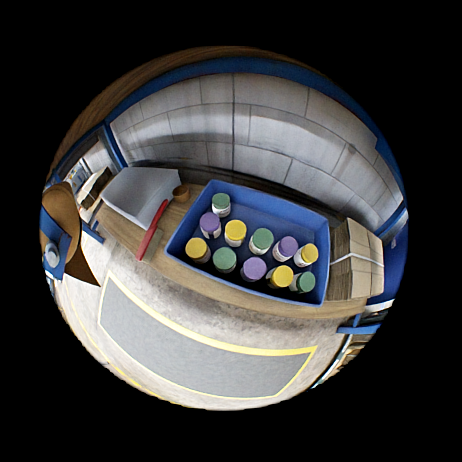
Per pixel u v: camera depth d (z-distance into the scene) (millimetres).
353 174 272
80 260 174
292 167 444
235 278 385
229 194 504
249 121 338
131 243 454
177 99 279
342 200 417
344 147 215
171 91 230
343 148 223
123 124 384
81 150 239
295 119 252
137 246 447
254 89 198
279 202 424
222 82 192
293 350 316
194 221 446
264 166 505
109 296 456
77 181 1261
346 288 194
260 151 446
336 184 377
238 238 367
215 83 199
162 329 412
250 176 589
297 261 368
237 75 149
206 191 452
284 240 355
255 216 502
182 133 463
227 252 344
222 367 298
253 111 292
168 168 726
